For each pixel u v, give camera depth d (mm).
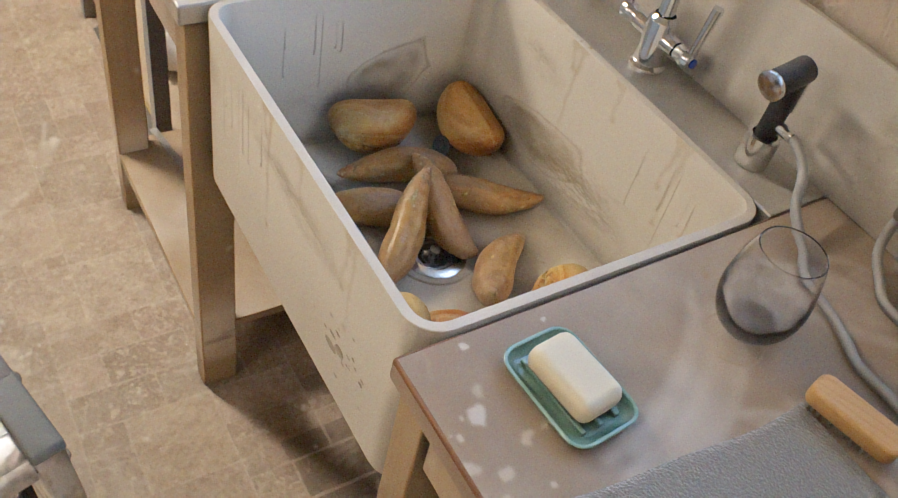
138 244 1971
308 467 1651
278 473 1631
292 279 1066
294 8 1167
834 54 979
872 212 991
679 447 745
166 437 1644
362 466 1677
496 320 814
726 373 813
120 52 1732
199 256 1457
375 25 1263
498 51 1362
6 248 1898
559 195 1323
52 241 1934
